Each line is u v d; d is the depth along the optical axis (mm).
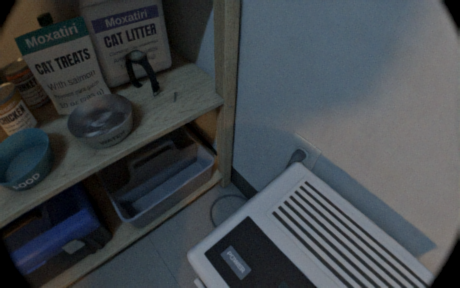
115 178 745
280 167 583
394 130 303
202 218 794
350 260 269
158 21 513
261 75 472
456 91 216
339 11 285
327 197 330
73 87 450
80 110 445
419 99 257
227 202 839
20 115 402
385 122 309
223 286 250
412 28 226
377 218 401
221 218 796
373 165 359
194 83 578
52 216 505
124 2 442
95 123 464
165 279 654
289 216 311
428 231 320
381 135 324
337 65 328
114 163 711
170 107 511
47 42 382
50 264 495
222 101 538
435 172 277
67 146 424
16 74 428
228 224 302
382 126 316
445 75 219
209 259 269
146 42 527
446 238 293
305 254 276
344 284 250
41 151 408
